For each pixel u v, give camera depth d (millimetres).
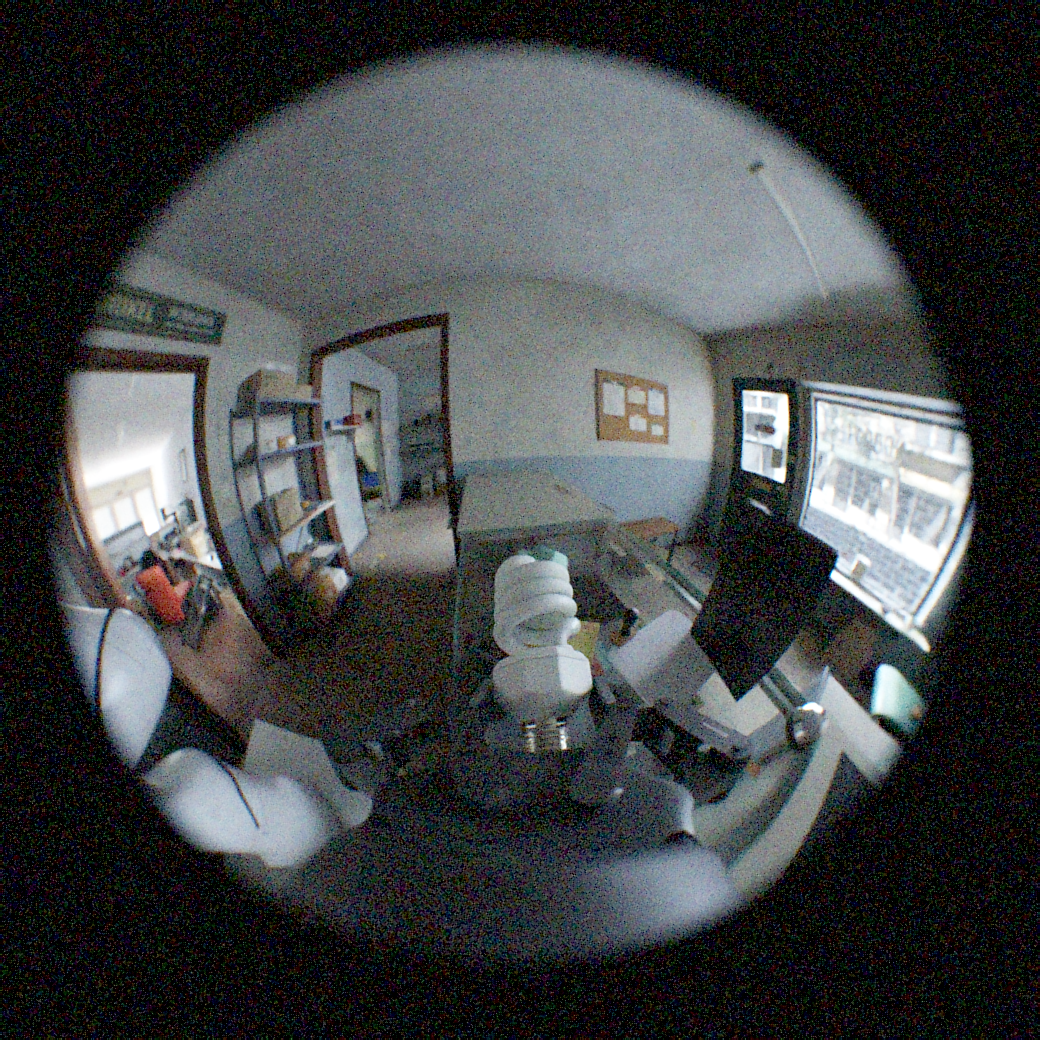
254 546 837
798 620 75
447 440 1633
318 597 1212
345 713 673
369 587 1883
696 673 213
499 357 1493
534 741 73
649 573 1920
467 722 63
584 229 576
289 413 1169
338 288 812
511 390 1588
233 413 543
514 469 1781
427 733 63
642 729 52
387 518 3604
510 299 1326
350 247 450
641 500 2029
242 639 719
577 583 766
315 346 1149
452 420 1603
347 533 2336
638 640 322
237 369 471
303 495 1507
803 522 767
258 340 556
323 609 1233
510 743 379
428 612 1651
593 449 1811
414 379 4151
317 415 1425
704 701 243
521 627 162
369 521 3493
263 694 444
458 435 1644
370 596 1762
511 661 109
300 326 972
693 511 2203
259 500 873
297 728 400
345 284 808
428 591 1905
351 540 2416
